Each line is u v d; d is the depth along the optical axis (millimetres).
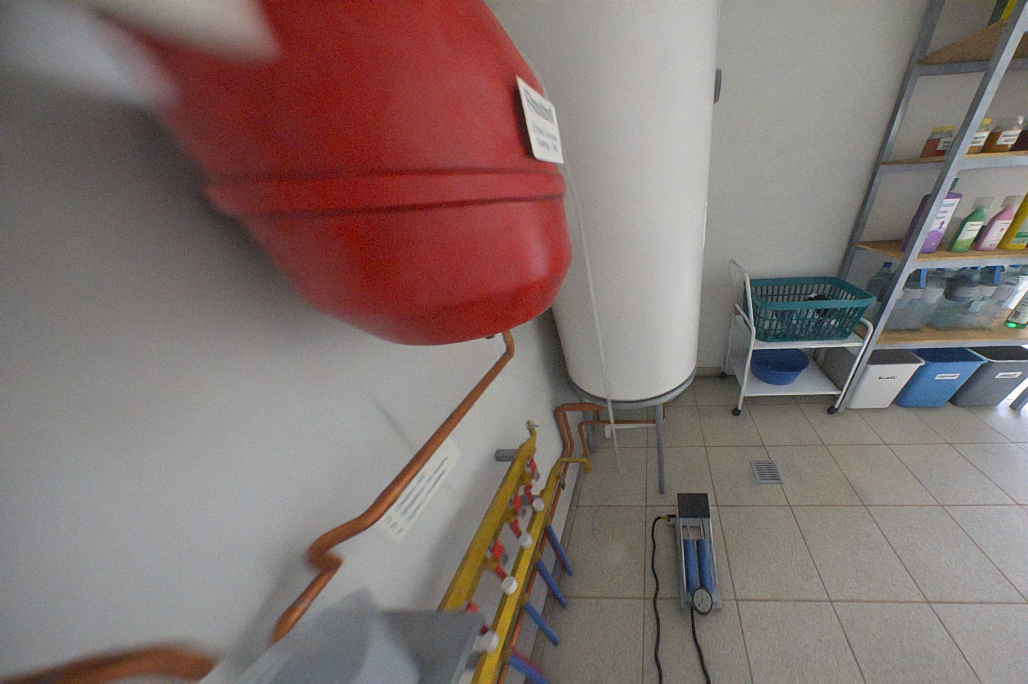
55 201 179
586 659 782
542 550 844
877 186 1247
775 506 1122
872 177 1246
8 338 165
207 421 237
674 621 841
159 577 213
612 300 687
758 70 1077
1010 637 779
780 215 1351
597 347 775
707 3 493
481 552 470
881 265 1470
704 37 513
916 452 1302
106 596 192
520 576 601
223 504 245
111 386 196
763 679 736
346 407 343
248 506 260
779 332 1392
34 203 173
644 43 457
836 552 974
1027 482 1155
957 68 1048
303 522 299
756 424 1498
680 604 872
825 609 848
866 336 1266
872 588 885
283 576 282
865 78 1083
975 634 787
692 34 489
